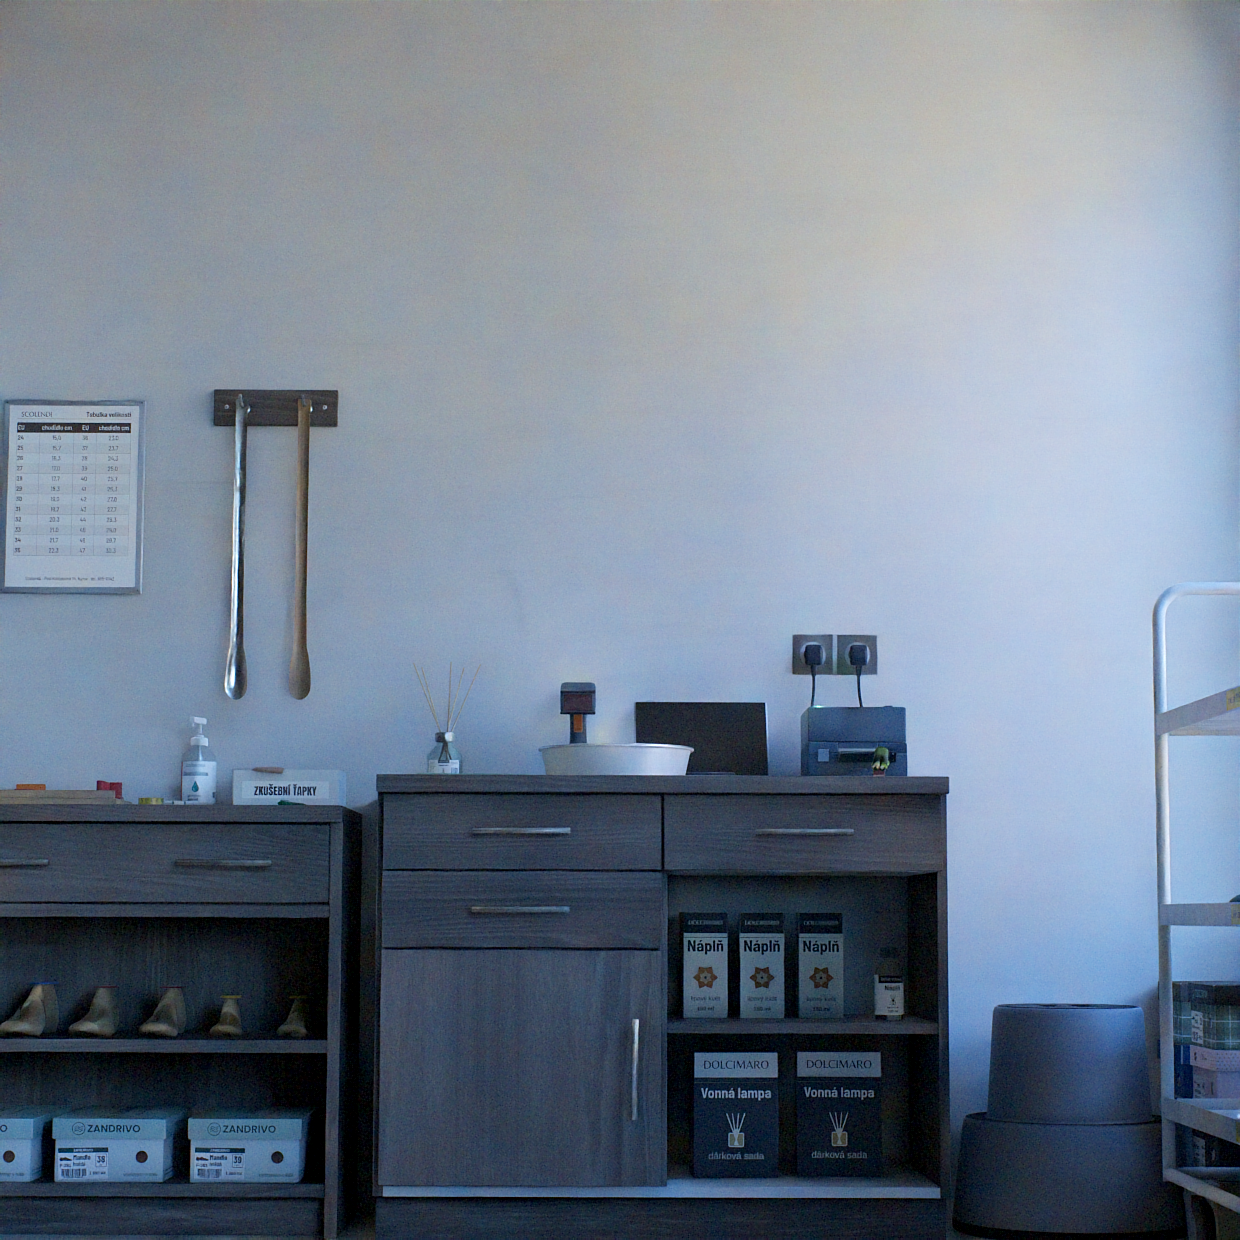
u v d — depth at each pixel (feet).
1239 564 16.574
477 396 16.670
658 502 16.600
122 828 15.109
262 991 16.204
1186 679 16.491
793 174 16.843
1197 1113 13.525
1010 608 16.535
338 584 16.531
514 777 14.780
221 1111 15.572
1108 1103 15.003
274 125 16.862
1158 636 14.630
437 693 16.457
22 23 16.929
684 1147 16.098
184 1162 15.759
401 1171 14.597
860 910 16.266
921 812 14.835
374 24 16.941
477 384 16.679
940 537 16.584
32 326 16.706
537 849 14.801
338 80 16.898
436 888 14.773
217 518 16.574
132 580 16.479
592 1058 14.672
